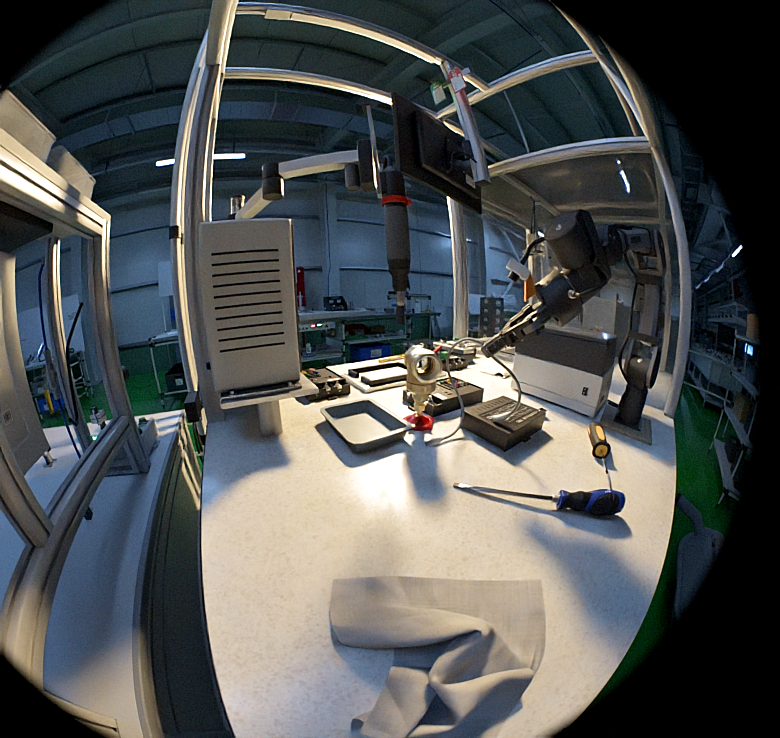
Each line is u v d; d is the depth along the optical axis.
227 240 0.362
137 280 4.669
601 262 0.187
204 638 0.329
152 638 0.168
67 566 0.194
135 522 0.350
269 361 0.437
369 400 0.548
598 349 0.349
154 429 0.663
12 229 0.133
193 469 0.899
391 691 0.067
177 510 0.574
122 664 0.086
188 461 0.854
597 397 0.358
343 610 0.153
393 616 0.129
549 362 0.478
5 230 0.121
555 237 0.214
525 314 0.297
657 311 0.216
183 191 0.663
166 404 3.240
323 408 0.521
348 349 6.234
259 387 0.447
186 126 0.508
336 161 0.388
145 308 4.904
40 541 0.111
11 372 0.179
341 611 0.152
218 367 0.408
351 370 0.774
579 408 0.405
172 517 0.485
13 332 0.196
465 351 0.869
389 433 0.408
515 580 0.143
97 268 0.369
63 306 2.995
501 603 0.126
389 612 0.136
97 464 0.297
